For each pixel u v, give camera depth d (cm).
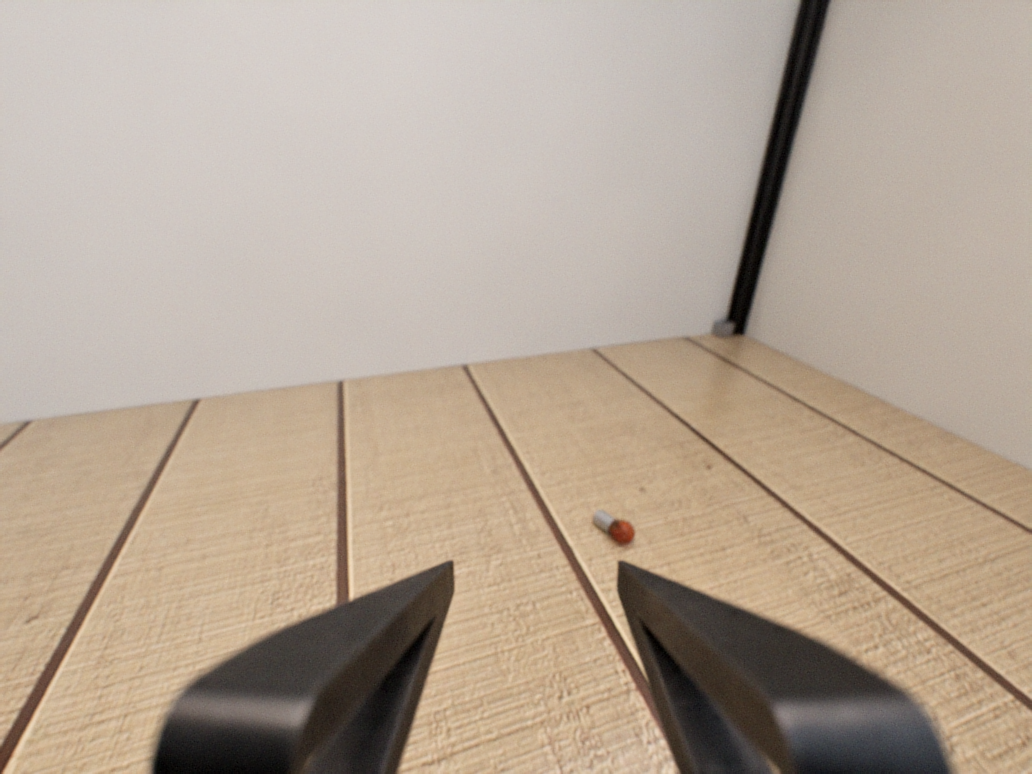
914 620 38.3
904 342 67.4
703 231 85.0
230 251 63.5
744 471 55.7
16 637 36.8
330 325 72.1
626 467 56.3
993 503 50.9
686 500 51.2
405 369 79.3
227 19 53.0
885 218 67.4
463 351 81.1
